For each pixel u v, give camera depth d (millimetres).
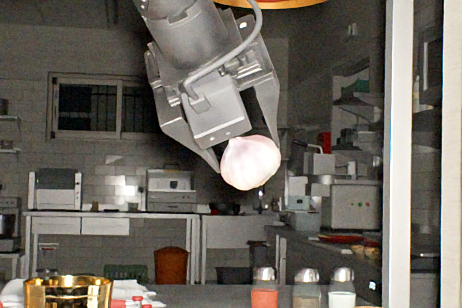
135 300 1078
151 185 7393
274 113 641
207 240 6897
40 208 6973
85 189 7444
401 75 1056
